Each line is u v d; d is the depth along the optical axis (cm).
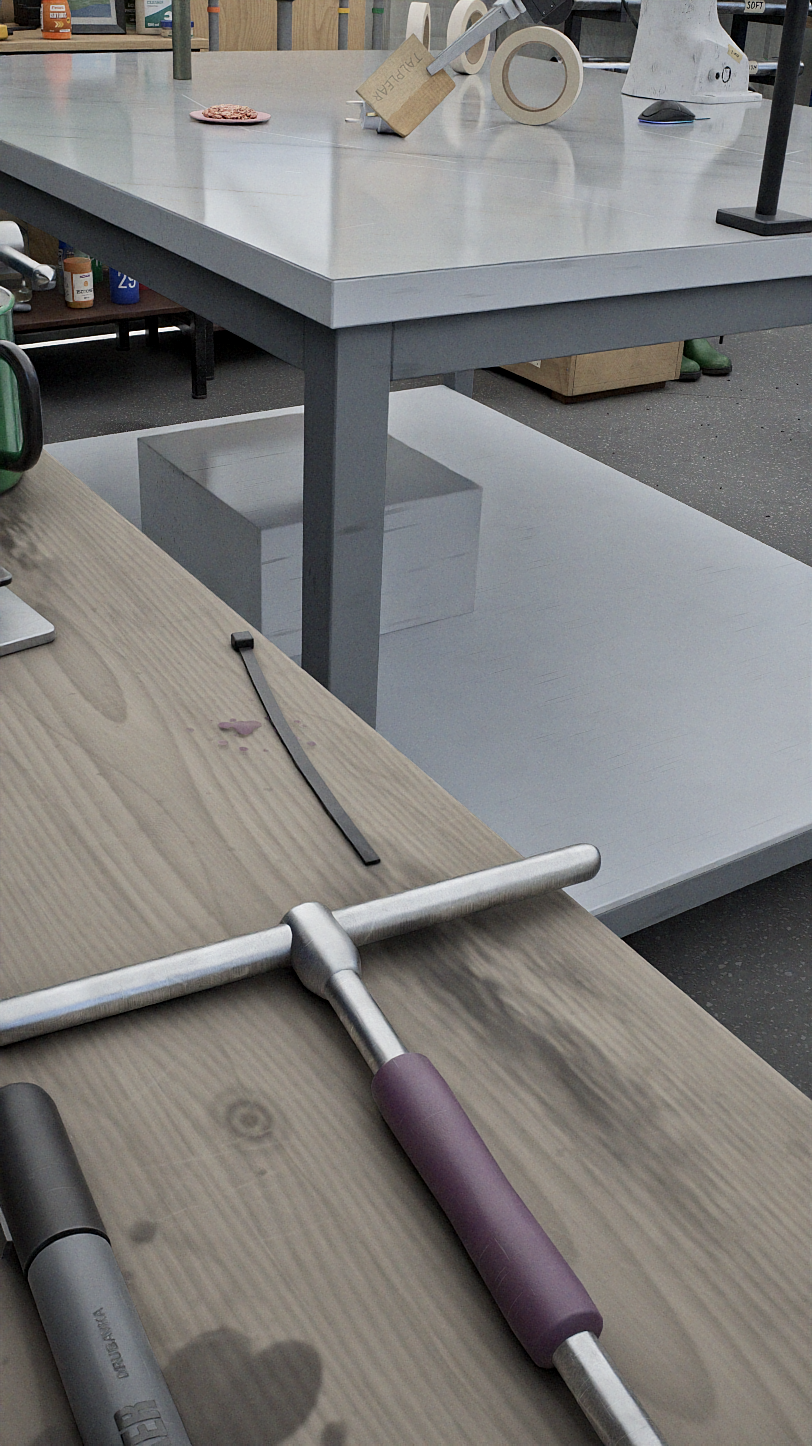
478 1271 28.6
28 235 371.0
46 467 67.5
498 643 195.5
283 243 103.6
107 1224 29.2
